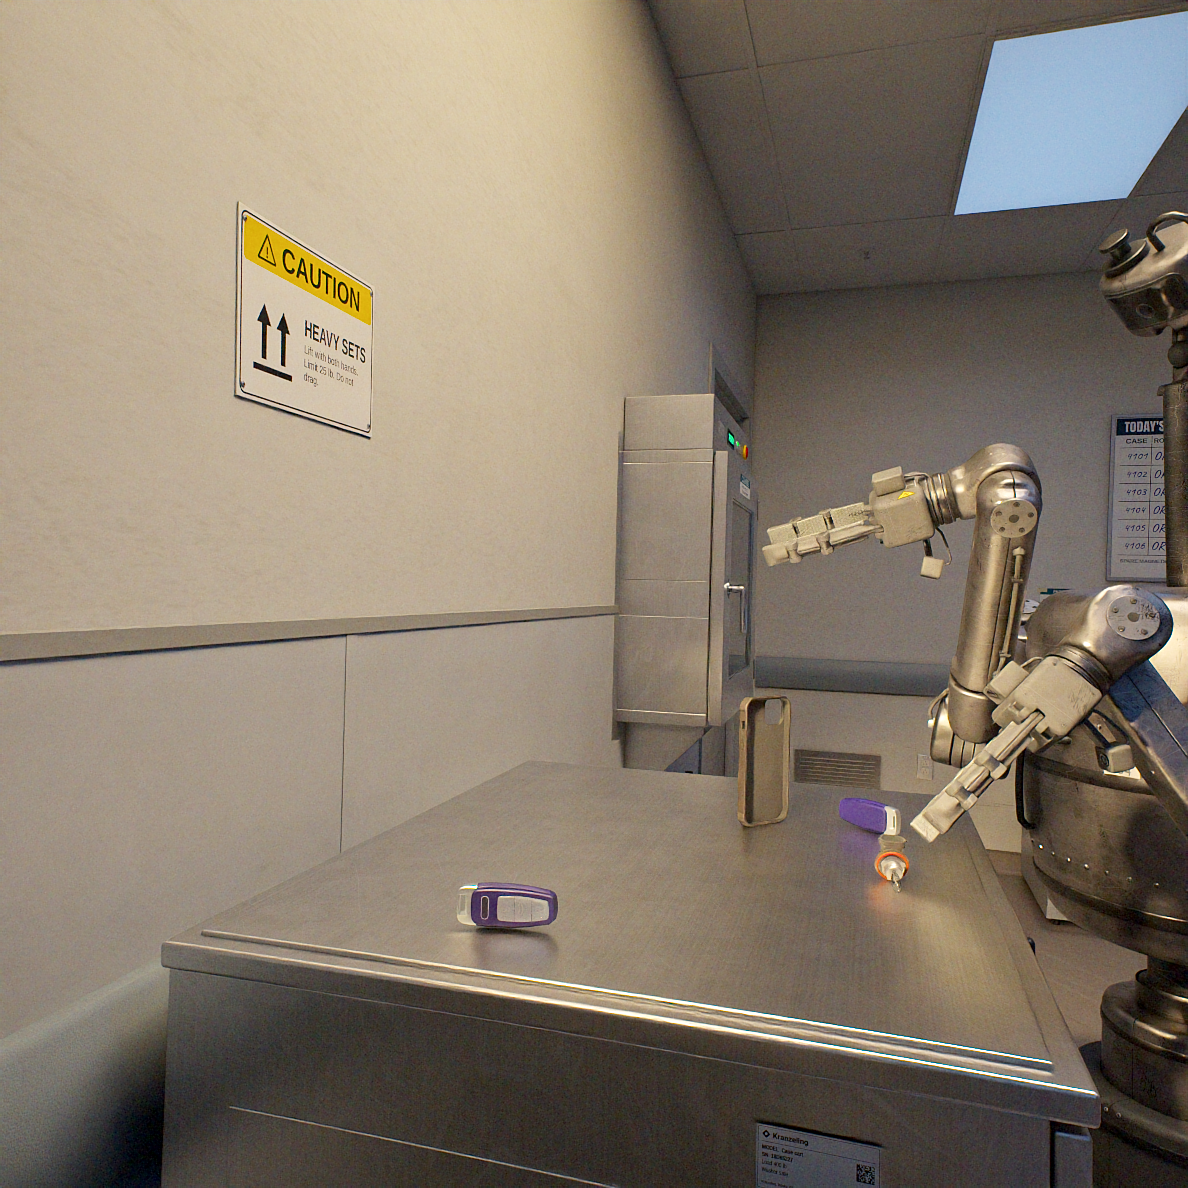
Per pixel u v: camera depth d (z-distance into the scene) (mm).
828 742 4583
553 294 1751
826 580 4586
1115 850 1242
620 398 2232
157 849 807
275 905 800
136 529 775
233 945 723
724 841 1033
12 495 665
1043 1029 620
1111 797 1238
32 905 690
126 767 770
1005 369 4357
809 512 4609
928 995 655
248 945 723
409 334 1215
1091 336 4257
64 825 714
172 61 806
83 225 719
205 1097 723
